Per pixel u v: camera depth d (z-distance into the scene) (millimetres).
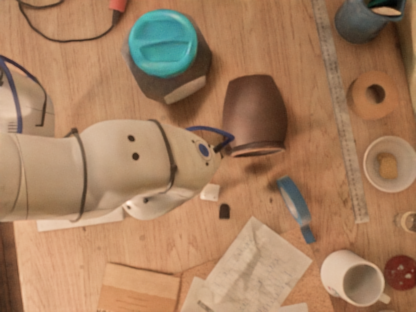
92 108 862
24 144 364
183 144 457
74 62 871
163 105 864
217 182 851
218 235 842
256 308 824
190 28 708
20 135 376
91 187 394
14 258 1677
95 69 870
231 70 871
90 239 840
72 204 394
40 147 375
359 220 846
